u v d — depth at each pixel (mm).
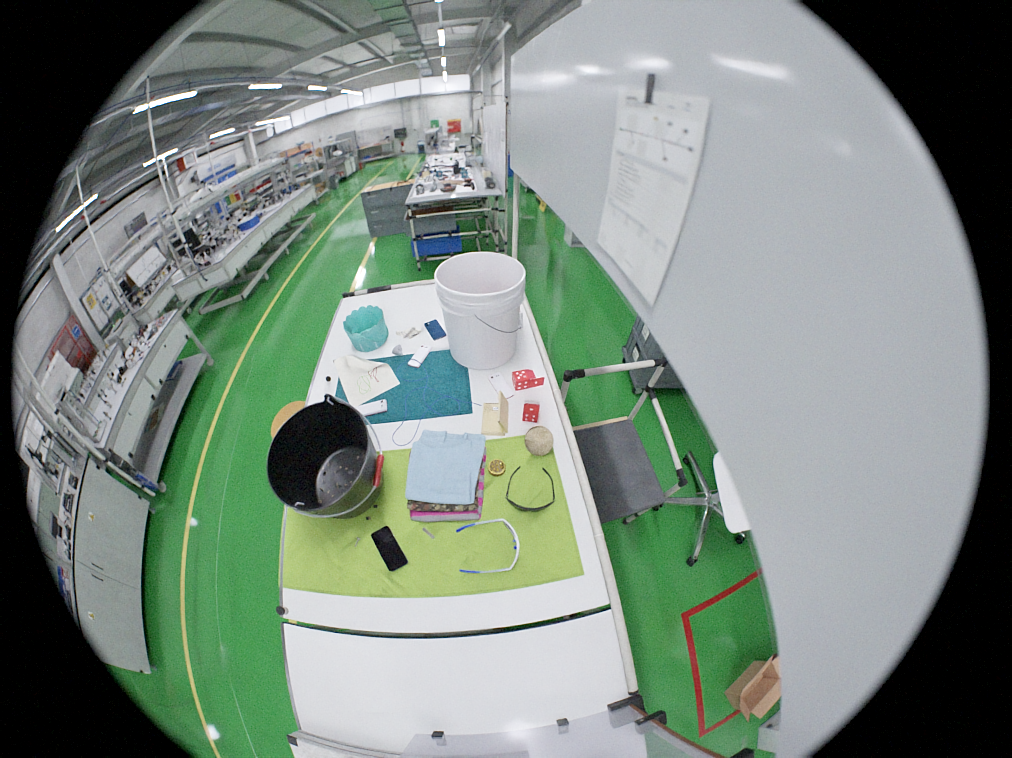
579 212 566
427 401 1054
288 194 4459
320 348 2621
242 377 2394
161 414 1810
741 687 675
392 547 727
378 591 648
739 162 166
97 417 940
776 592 157
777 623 139
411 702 439
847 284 103
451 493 810
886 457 74
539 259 3619
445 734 375
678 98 192
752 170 156
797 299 157
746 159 157
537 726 398
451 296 901
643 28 157
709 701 737
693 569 1387
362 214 5203
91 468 615
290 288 3428
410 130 10610
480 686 488
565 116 490
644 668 1024
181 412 2075
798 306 157
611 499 1193
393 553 716
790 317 168
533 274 3371
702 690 816
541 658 541
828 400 136
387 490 845
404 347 1235
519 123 845
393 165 9415
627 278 441
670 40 139
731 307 240
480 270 1109
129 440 1137
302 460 795
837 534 108
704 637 1074
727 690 742
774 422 198
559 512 808
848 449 113
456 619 614
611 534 1597
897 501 55
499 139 2525
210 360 2476
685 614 1206
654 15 123
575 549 737
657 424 2085
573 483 865
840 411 124
